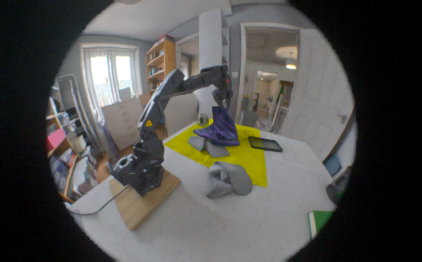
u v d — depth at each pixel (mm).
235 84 1030
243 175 174
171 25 811
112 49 686
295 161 185
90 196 68
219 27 469
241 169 189
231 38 710
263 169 188
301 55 342
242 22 502
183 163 226
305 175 126
